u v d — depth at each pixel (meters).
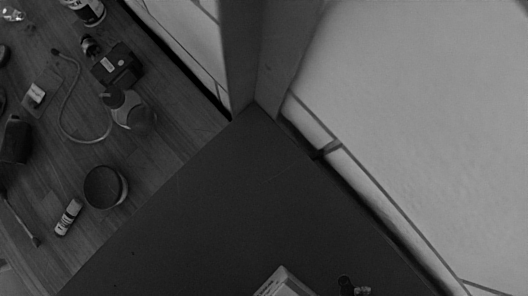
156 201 0.284
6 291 1.182
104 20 0.554
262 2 0.141
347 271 0.292
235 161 0.298
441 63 0.099
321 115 0.236
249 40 0.171
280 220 0.293
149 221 0.280
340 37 0.140
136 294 0.267
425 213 0.206
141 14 0.525
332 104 0.205
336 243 0.295
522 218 0.112
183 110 0.542
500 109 0.089
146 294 0.268
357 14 0.117
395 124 0.159
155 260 0.275
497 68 0.078
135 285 0.268
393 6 0.098
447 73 0.100
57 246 0.476
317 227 0.296
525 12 0.056
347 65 0.154
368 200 0.298
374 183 0.251
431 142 0.142
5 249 0.457
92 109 0.524
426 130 0.138
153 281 0.271
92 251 0.484
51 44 0.534
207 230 0.285
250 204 0.293
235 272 0.281
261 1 0.139
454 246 0.201
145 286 0.269
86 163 0.508
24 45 0.526
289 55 0.172
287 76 0.198
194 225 0.284
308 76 0.202
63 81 0.525
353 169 0.268
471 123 0.107
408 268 0.298
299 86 0.227
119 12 0.560
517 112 0.082
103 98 0.381
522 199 0.105
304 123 0.282
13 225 0.468
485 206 0.135
